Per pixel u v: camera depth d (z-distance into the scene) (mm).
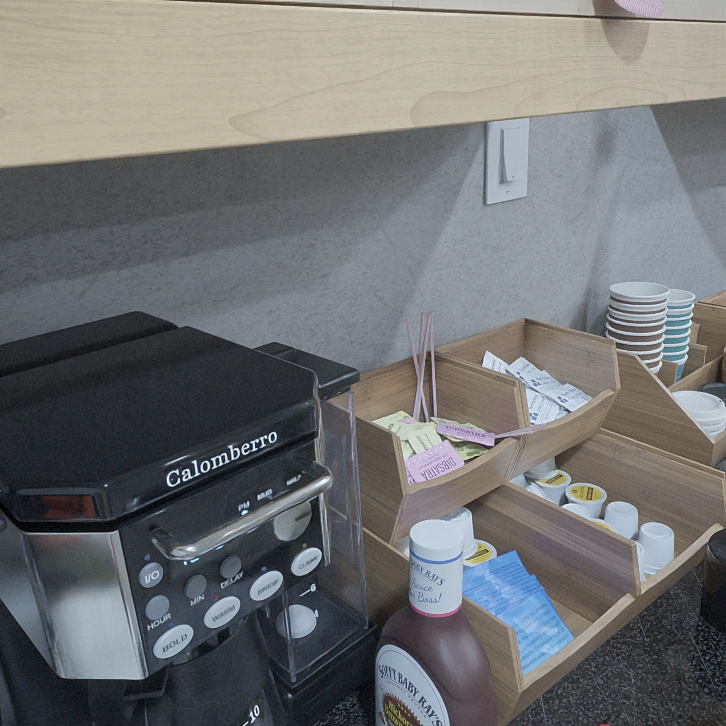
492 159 918
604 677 685
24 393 425
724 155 1364
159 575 347
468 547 788
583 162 1063
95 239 612
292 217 741
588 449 914
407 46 382
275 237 733
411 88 391
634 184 1174
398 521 676
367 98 373
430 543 506
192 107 311
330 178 761
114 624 346
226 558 378
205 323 704
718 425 1053
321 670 631
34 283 588
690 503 817
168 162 638
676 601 779
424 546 503
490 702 525
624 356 1086
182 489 349
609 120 1081
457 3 403
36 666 528
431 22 389
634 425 1107
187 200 659
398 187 829
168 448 346
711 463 1031
